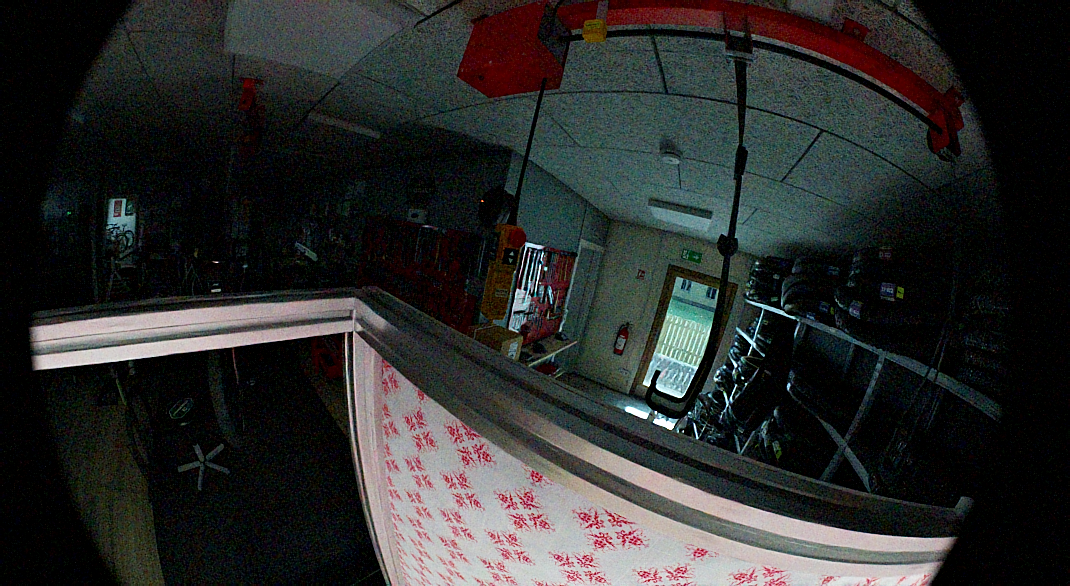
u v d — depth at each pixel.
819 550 0.051
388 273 2.840
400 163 2.663
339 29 0.473
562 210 2.759
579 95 0.948
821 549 0.051
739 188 0.356
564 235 2.955
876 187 0.434
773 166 0.857
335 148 2.245
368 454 0.319
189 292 3.122
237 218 5.462
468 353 0.204
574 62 0.724
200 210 3.423
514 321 2.567
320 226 4.179
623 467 0.118
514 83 0.570
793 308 1.150
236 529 0.737
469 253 1.686
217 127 1.103
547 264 2.781
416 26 0.582
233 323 0.162
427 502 0.295
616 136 1.258
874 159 0.340
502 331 2.109
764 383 1.400
